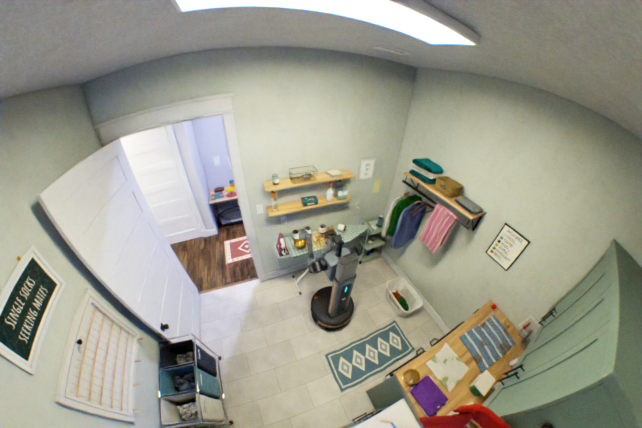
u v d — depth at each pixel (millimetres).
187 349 1719
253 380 2010
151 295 1533
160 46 795
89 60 527
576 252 876
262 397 1869
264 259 2905
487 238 1694
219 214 4318
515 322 1445
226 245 3752
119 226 1252
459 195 1880
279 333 2496
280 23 787
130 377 995
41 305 500
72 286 772
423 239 2229
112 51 572
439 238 2008
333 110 1929
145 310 1362
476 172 1659
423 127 2113
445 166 1994
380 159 2568
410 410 1132
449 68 1441
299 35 1041
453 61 1131
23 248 452
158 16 429
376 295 2977
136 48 680
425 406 1059
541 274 1187
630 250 432
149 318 1385
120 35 448
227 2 410
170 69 1158
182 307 2115
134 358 1113
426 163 2018
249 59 1359
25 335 346
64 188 695
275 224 2587
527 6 187
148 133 2402
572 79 394
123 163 1361
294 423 1673
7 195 355
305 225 2800
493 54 666
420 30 598
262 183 2162
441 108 1799
